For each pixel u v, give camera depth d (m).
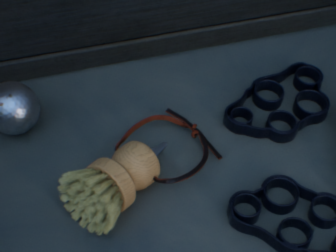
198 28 1.031
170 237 0.565
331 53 0.707
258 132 0.627
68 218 0.563
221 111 0.646
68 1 0.907
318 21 1.109
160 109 0.638
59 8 0.911
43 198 0.570
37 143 0.600
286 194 0.603
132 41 1.002
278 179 0.597
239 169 0.612
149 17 0.978
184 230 0.570
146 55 1.031
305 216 0.593
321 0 1.076
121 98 0.640
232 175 0.607
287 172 0.616
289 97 0.667
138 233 0.563
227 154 0.619
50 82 0.640
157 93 0.649
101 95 0.639
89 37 0.967
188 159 0.611
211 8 1.007
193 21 1.014
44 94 0.631
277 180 0.597
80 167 0.592
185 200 0.587
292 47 0.705
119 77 0.654
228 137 0.630
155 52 1.033
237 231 0.576
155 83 0.655
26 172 0.582
